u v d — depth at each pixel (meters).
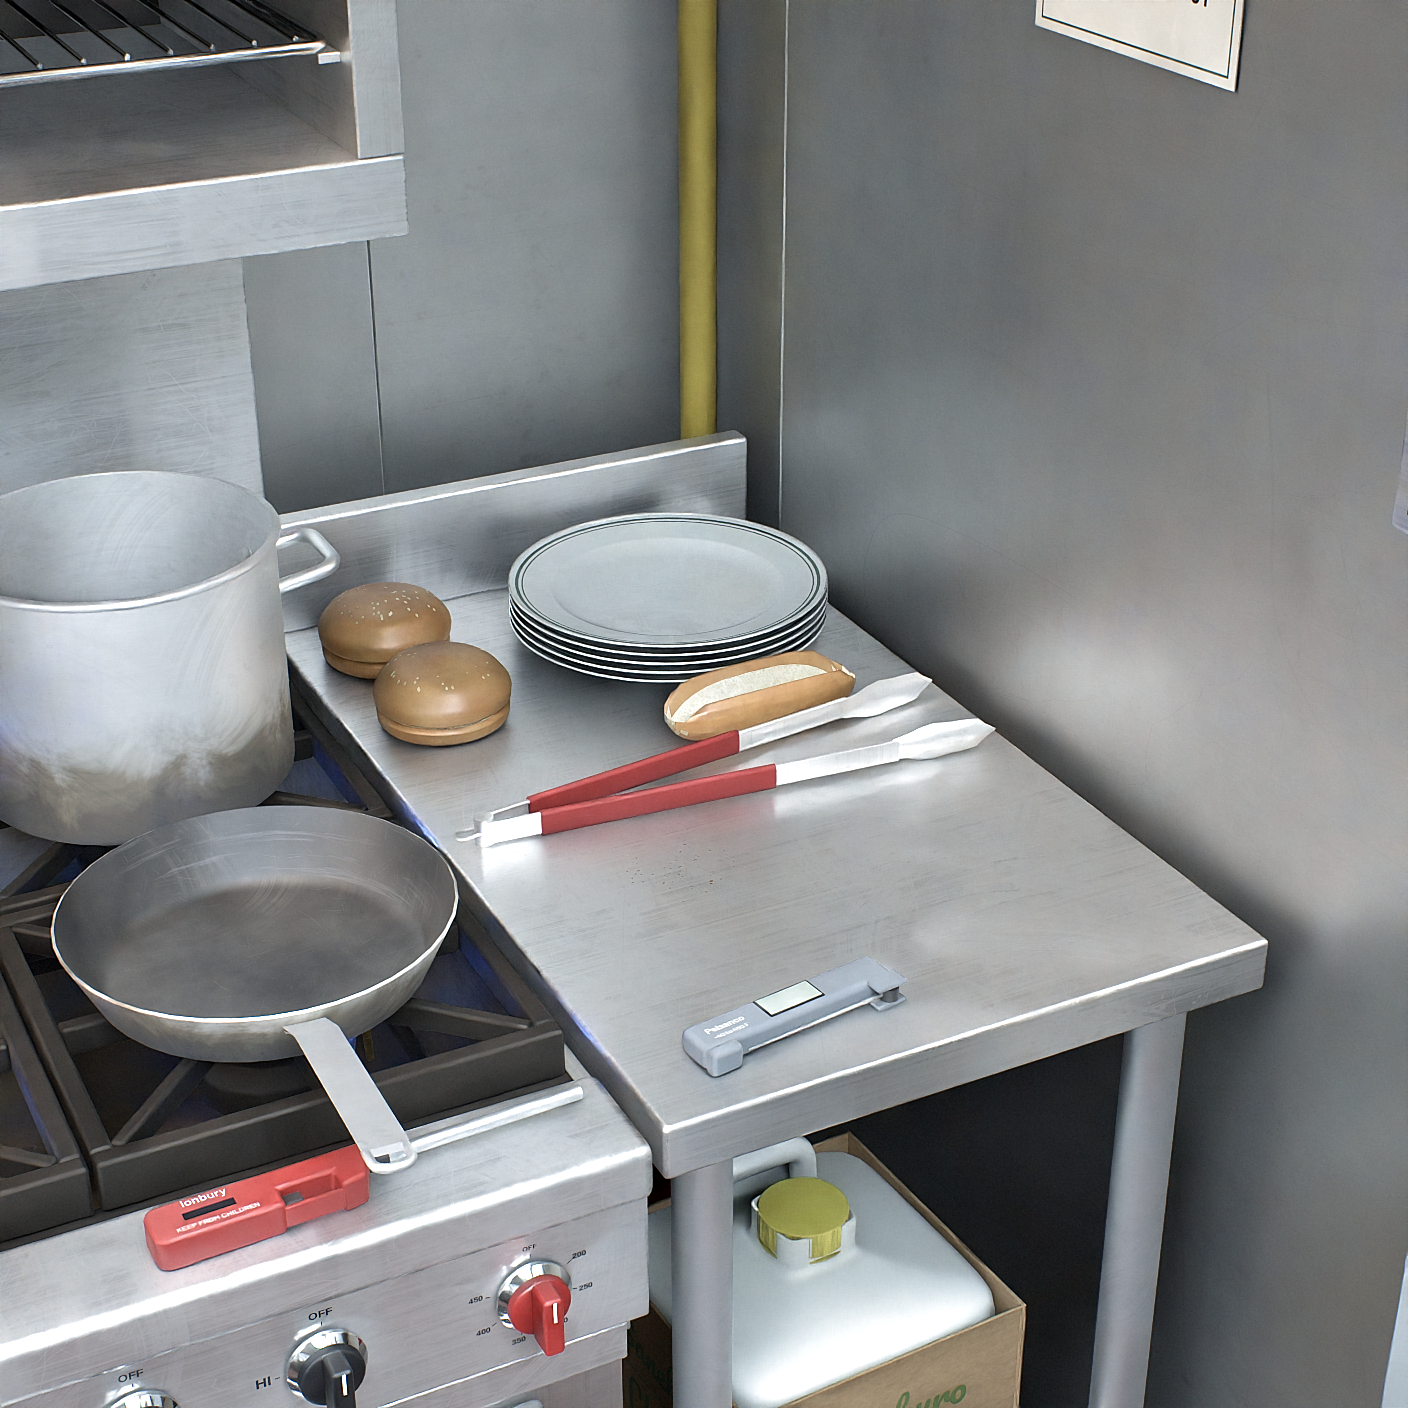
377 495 2.166
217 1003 1.511
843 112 1.943
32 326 1.773
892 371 1.961
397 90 1.432
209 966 1.548
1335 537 1.509
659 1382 1.797
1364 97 1.402
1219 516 1.611
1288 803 1.611
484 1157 1.420
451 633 2.045
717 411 2.271
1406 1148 1.576
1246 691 1.626
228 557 1.808
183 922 1.594
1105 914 1.652
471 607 2.091
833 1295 1.759
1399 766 1.501
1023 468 1.816
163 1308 1.313
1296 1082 1.670
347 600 1.984
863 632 2.045
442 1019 1.512
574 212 2.137
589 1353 1.499
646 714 1.914
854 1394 1.720
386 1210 1.378
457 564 2.091
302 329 2.066
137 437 1.846
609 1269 1.470
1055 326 1.737
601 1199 1.426
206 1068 1.479
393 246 2.073
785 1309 1.746
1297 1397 1.752
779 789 1.807
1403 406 1.428
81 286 1.778
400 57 2.005
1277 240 1.498
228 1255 1.344
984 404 1.846
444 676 1.859
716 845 1.735
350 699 1.938
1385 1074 1.579
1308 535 1.532
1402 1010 1.550
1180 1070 1.799
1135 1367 1.805
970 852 1.725
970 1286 1.785
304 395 2.093
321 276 2.054
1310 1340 1.722
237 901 1.617
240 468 1.896
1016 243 1.759
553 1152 1.424
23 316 1.767
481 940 1.580
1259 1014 1.692
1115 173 1.634
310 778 1.932
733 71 2.096
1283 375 1.521
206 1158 1.408
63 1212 1.378
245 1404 1.383
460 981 1.677
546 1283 1.425
